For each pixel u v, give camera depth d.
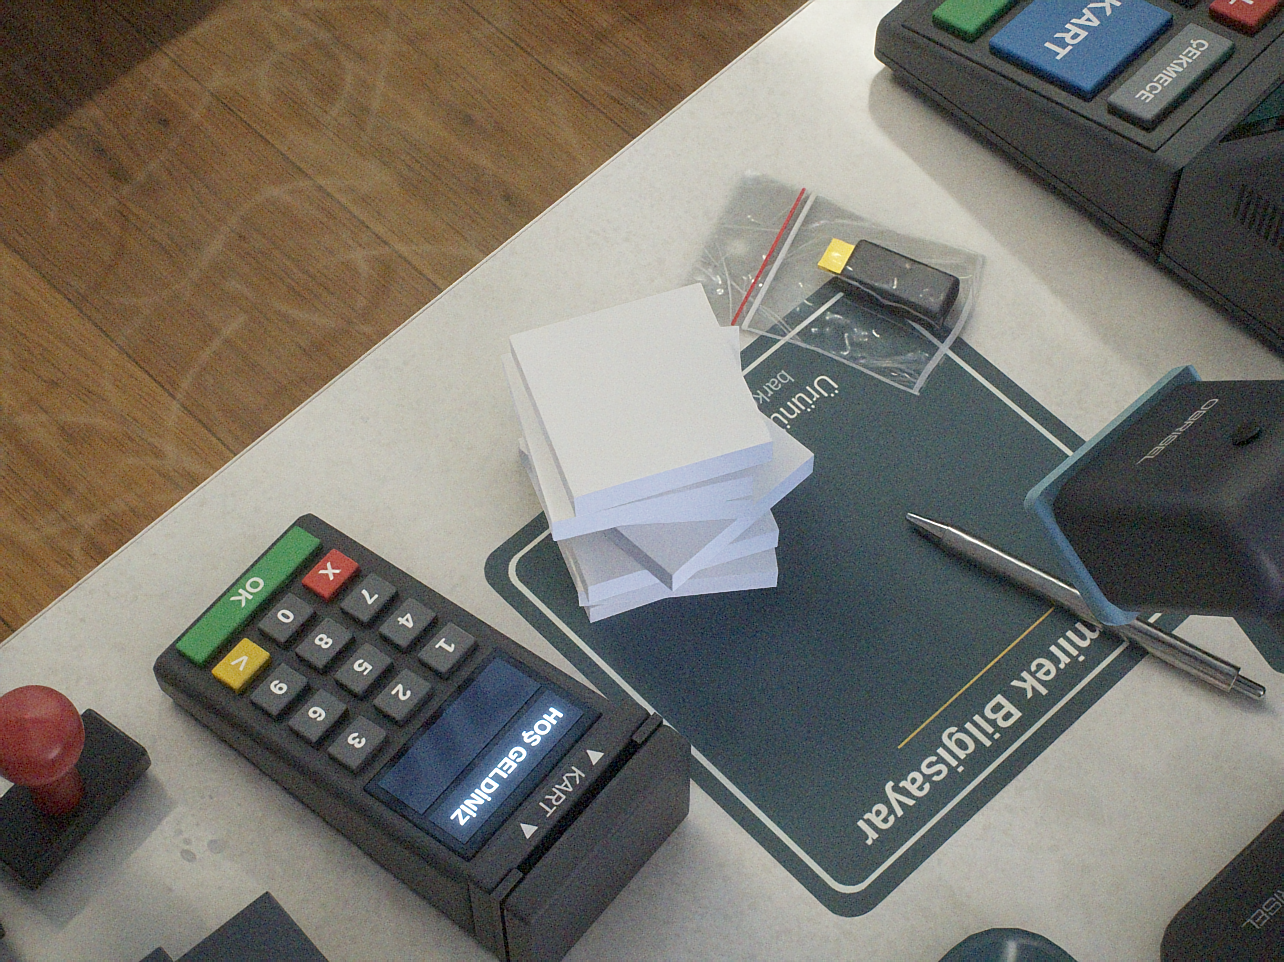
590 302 1.046
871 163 1.079
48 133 2.019
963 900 0.922
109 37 2.065
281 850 0.932
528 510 1.000
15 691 0.887
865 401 1.023
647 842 0.910
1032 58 1.042
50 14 2.076
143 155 2.008
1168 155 1.005
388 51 2.057
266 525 0.997
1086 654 0.969
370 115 2.026
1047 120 1.036
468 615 0.937
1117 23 1.046
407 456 1.012
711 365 0.944
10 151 2.010
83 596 0.982
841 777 0.945
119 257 1.962
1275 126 0.973
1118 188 1.031
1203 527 0.731
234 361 1.916
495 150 2.009
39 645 0.972
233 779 0.946
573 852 0.867
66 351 1.921
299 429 1.018
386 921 0.919
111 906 0.922
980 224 1.064
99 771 0.930
